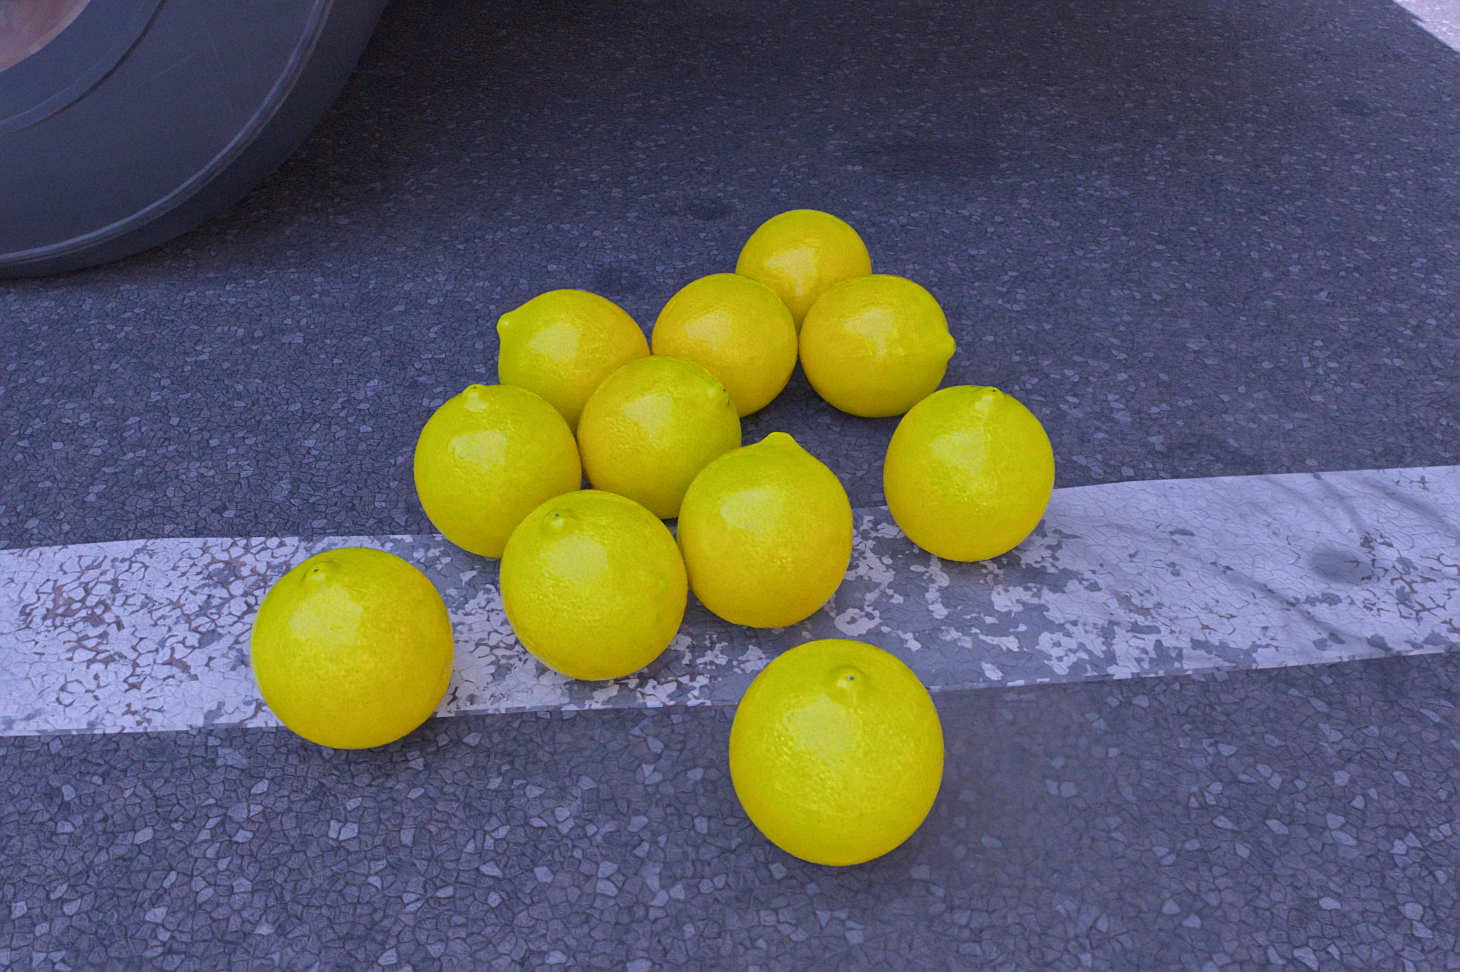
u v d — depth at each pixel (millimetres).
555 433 443
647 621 389
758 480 405
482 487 428
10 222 595
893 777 324
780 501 401
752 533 399
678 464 447
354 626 358
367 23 566
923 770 330
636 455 446
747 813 348
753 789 335
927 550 451
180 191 592
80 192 587
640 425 444
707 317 497
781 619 414
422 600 375
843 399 514
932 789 336
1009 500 423
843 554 416
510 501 431
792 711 330
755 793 335
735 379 499
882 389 503
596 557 382
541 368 486
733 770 346
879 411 516
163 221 608
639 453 445
